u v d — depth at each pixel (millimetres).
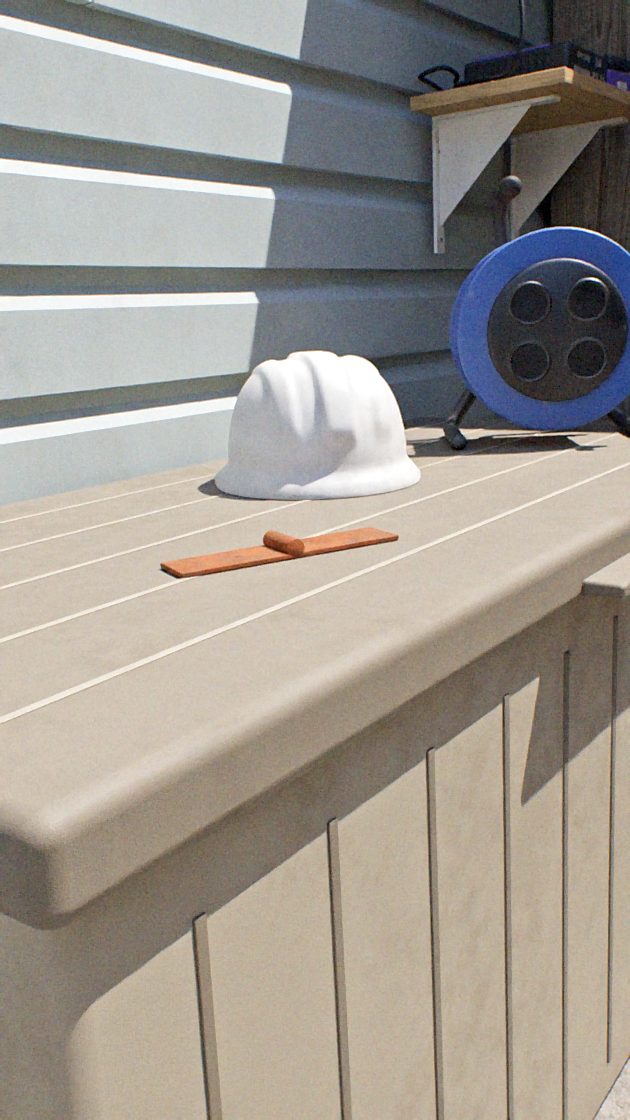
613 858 889
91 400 1115
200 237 1203
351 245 1448
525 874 738
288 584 634
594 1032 896
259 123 1266
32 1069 401
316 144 1361
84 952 395
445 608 573
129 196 1110
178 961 439
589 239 1117
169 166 1174
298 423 920
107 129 1076
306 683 469
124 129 1094
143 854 386
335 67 1377
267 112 1277
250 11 1234
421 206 1600
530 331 1135
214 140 1205
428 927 624
